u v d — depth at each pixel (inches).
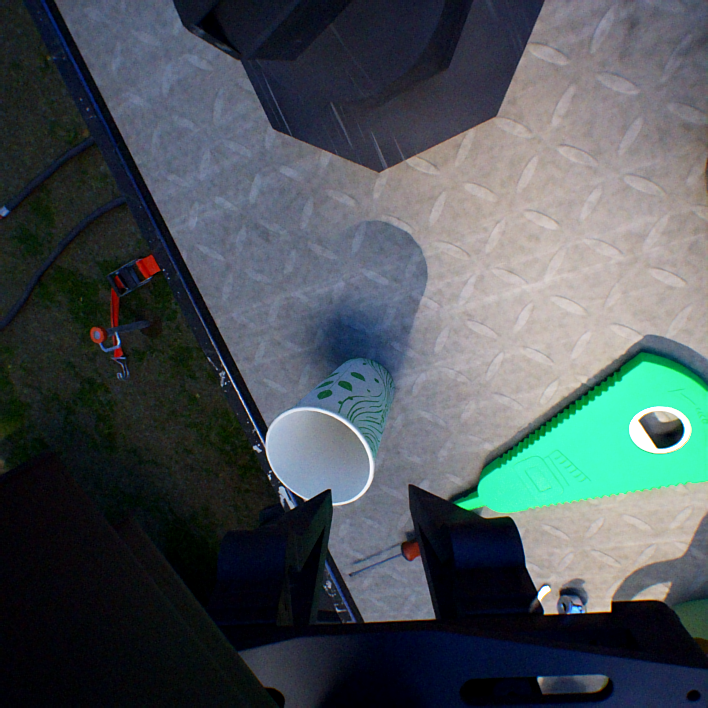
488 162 15.70
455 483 20.19
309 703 5.02
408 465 20.51
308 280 18.82
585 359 17.03
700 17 13.09
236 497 78.82
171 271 19.77
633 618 5.54
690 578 18.82
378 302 18.36
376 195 17.02
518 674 4.90
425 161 16.20
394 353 18.91
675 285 15.47
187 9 10.06
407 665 4.91
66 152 64.47
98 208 66.25
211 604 6.11
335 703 5.02
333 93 13.09
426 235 17.03
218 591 6.32
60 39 17.68
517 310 17.07
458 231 16.69
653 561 18.99
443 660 4.89
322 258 18.36
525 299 16.87
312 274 18.69
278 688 5.00
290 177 17.62
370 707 5.01
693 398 15.88
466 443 19.42
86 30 17.78
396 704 5.00
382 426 17.26
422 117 15.42
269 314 19.81
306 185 17.56
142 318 71.21
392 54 12.39
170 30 16.97
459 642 4.84
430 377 18.85
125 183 18.95
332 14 12.12
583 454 17.56
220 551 6.61
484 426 18.95
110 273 68.41
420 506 8.36
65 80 18.13
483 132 15.44
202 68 17.12
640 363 15.98
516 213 16.00
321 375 20.14
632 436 16.89
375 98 13.64
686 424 16.26
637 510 18.44
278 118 16.63
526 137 15.17
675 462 16.76
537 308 16.87
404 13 12.01
